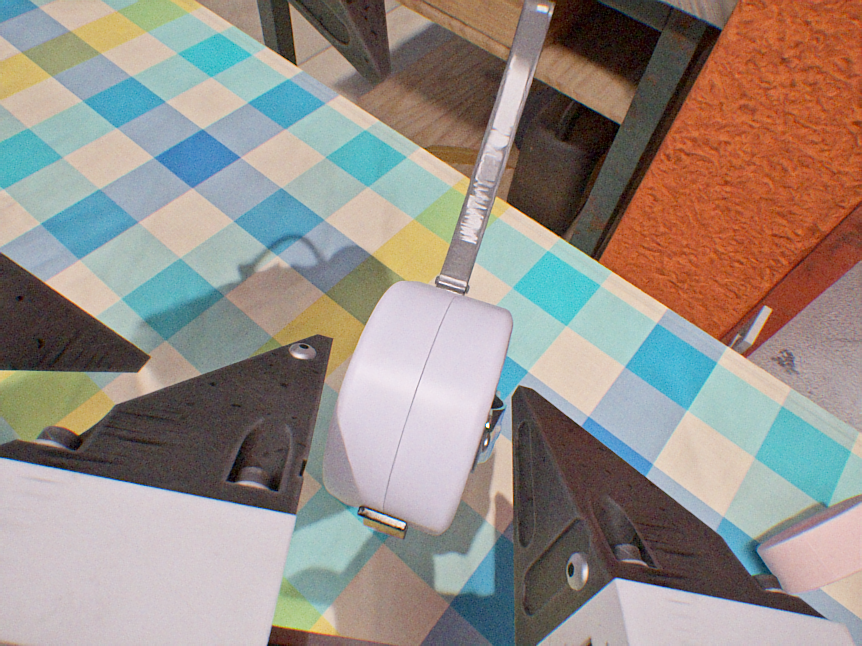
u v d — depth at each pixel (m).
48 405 0.353
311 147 0.489
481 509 0.341
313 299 0.409
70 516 0.070
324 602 0.309
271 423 0.101
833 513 0.302
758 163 0.454
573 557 0.099
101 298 0.395
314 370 0.122
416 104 1.188
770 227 0.482
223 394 0.104
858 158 0.406
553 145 0.868
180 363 0.375
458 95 1.214
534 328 0.411
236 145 0.483
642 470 0.362
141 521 0.072
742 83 0.423
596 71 0.680
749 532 0.347
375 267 0.428
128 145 0.473
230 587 0.070
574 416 0.378
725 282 0.546
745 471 0.367
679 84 0.546
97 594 0.065
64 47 0.532
